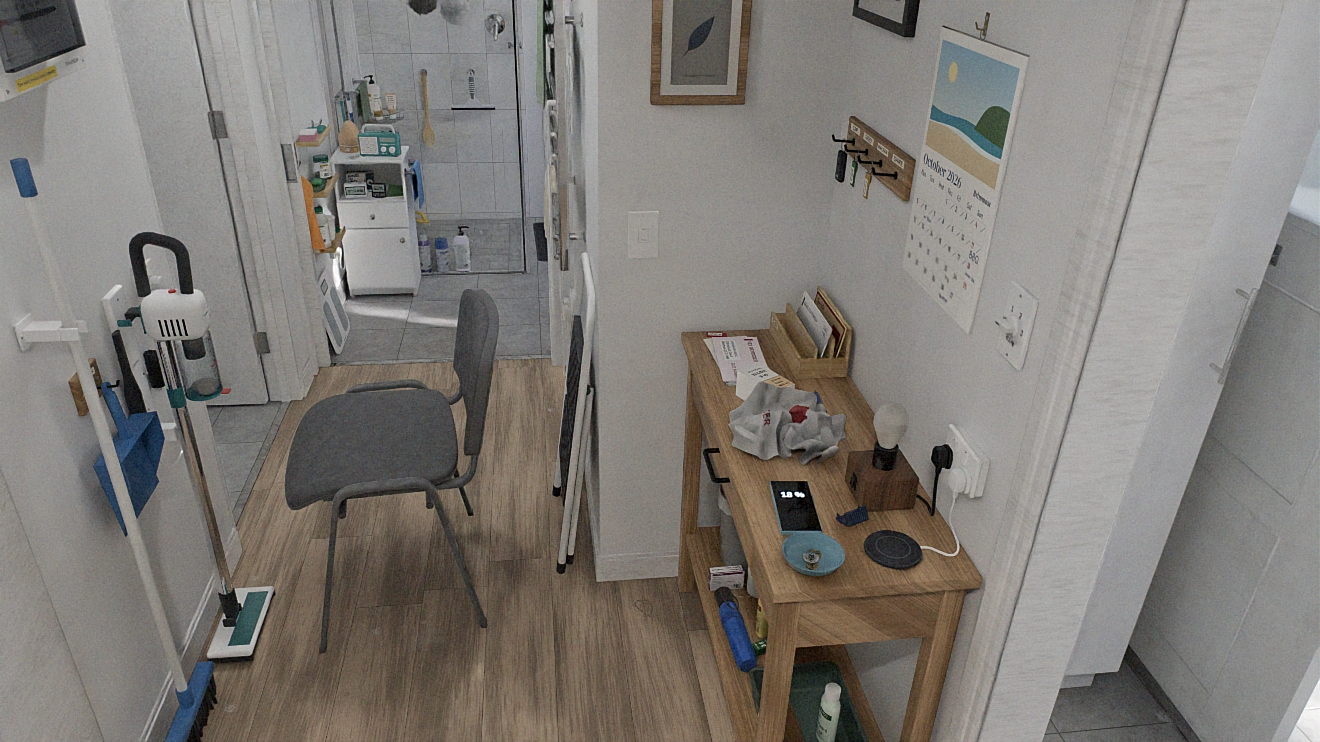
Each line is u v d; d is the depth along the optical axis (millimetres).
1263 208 1652
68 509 1751
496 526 2842
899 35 1745
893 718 1915
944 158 1564
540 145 5248
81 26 1698
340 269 4275
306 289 3542
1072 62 1194
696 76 1980
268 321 3314
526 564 2688
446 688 2271
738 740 1905
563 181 2584
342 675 2299
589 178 2394
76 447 1790
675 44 1943
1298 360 1829
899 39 1746
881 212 1870
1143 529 1997
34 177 1677
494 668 2332
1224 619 2053
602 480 2476
